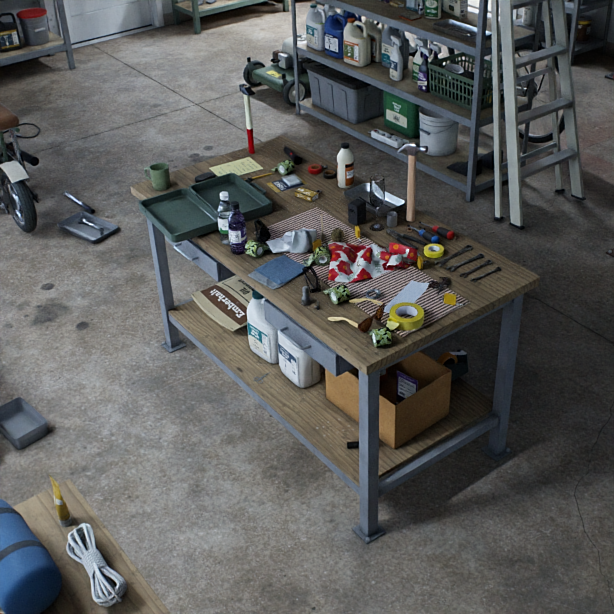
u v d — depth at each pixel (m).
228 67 7.469
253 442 3.765
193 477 3.608
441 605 3.072
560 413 3.854
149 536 3.362
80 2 7.985
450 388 3.457
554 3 4.901
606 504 3.422
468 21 5.317
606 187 5.534
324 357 3.068
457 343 4.281
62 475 3.637
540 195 5.472
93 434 3.833
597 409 3.867
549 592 3.100
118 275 4.867
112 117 6.671
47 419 3.920
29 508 2.508
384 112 6.095
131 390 4.067
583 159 5.862
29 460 3.713
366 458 3.098
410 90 5.567
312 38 6.213
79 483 3.598
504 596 3.093
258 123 6.492
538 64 7.323
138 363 4.228
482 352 4.219
